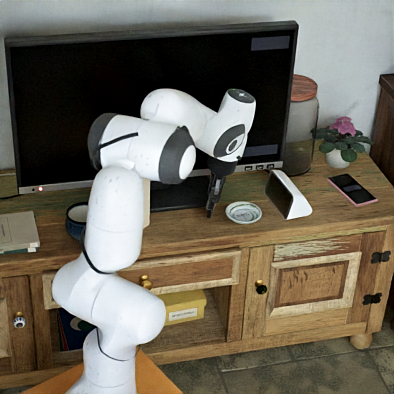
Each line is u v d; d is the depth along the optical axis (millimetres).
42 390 1984
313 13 2430
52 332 2472
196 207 2309
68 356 2396
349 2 2439
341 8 2443
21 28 2239
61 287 1740
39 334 2272
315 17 2438
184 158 1620
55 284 1752
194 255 2230
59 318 2508
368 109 2665
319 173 2491
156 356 2428
